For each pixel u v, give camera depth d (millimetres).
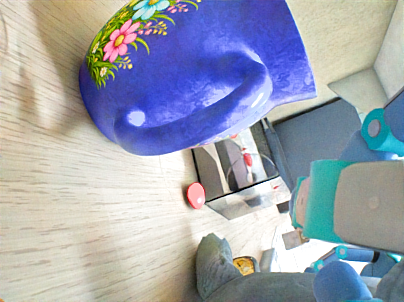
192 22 155
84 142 182
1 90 133
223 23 155
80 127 183
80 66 203
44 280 120
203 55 157
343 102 1088
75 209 155
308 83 169
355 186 55
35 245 123
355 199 54
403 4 536
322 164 64
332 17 564
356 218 53
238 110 127
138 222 205
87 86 186
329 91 1013
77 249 145
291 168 1120
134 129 146
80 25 222
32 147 142
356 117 1070
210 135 130
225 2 156
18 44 153
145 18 163
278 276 201
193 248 268
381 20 623
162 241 225
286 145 1133
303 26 571
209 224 325
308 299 172
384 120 99
